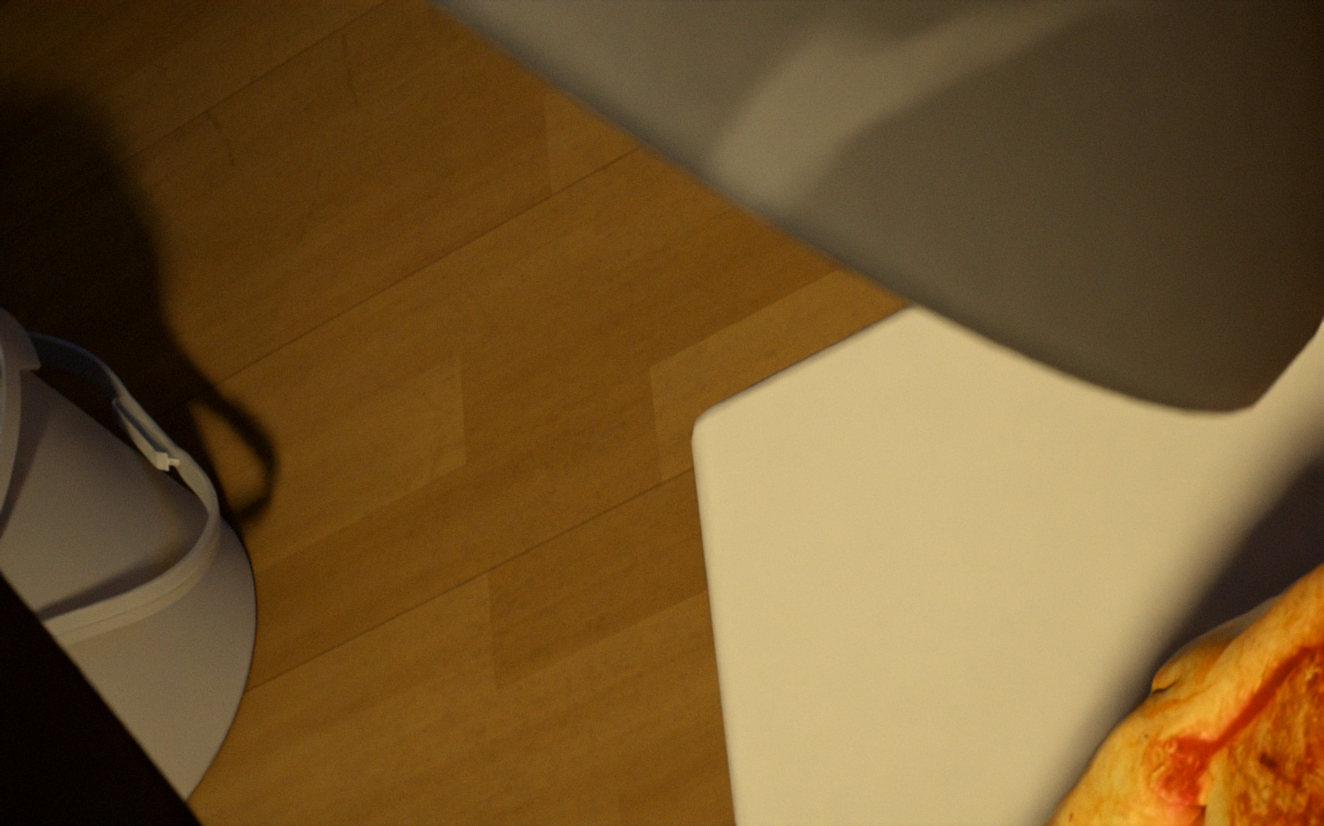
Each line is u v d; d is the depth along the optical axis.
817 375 0.359
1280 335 0.061
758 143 0.051
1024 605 0.327
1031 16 0.053
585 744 1.396
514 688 1.437
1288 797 0.250
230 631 1.539
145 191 1.785
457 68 1.667
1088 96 0.054
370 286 1.627
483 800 1.417
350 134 1.696
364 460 1.569
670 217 1.518
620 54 0.050
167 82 1.822
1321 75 0.060
